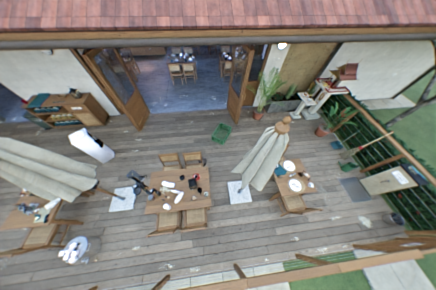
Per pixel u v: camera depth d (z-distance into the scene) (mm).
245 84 3342
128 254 2645
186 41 2163
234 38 2220
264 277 1746
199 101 5211
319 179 3582
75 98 3707
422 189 2861
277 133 1279
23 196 2494
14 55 2989
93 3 2005
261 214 3088
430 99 3377
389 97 5569
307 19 2240
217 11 2138
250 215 3073
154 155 3867
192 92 5509
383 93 5333
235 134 4356
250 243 2785
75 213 3014
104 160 3654
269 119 4762
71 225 2888
